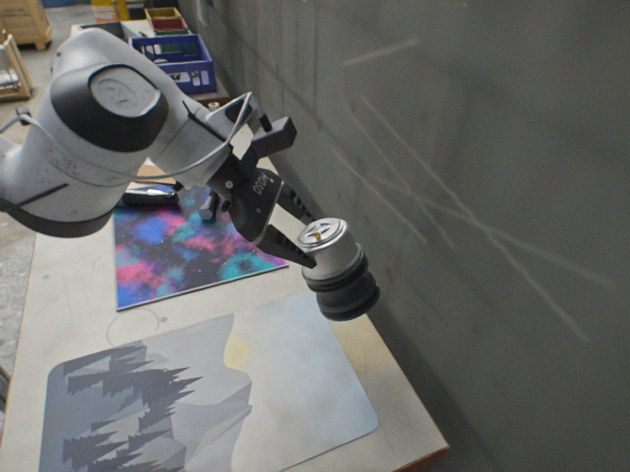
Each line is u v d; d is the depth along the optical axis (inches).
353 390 23.39
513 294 16.05
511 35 13.40
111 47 15.90
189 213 35.54
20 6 157.33
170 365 24.33
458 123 16.71
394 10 18.97
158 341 25.59
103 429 21.37
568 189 12.76
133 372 23.92
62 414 21.93
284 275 30.31
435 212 19.64
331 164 30.58
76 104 12.85
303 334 26.26
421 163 19.78
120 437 21.09
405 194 21.80
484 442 20.28
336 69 26.07
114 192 15.44
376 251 26.79
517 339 16.42
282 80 36.85
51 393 22.81
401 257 23.82
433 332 22.41
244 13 43.64
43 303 27.74
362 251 20.91
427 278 21.70
